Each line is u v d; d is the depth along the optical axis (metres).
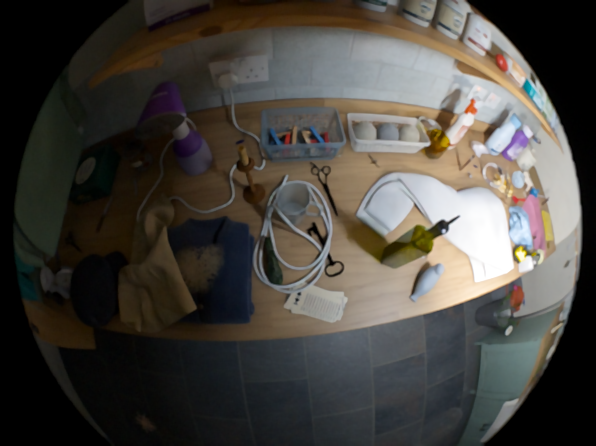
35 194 0.220
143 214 0.529
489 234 0.523
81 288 0.393
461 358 1.245
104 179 0.544
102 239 0.539
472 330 1.314
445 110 0.672
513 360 0.737
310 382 1.227
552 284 0.755
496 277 0.533
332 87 0.606
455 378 1.192
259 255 0.537
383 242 0.561
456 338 1.302
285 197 0.593
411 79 0.557
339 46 0.463
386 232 0.563
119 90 0.438
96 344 1.174
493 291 1.384
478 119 0.683
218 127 0.668
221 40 0.408
